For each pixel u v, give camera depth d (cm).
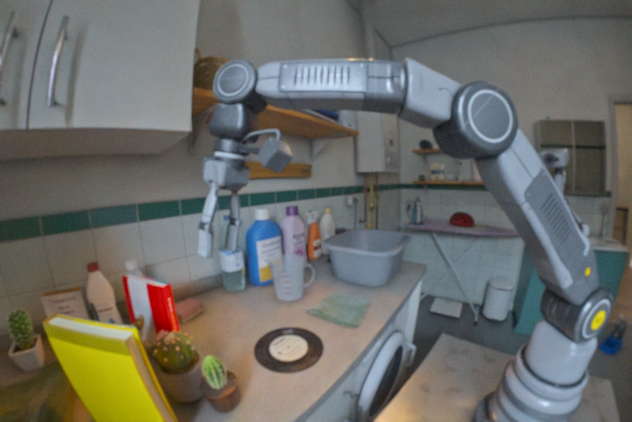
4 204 30.0
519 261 160.5
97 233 51.0
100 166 51.1
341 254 84.8
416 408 39.6
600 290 16.3
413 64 19.2
